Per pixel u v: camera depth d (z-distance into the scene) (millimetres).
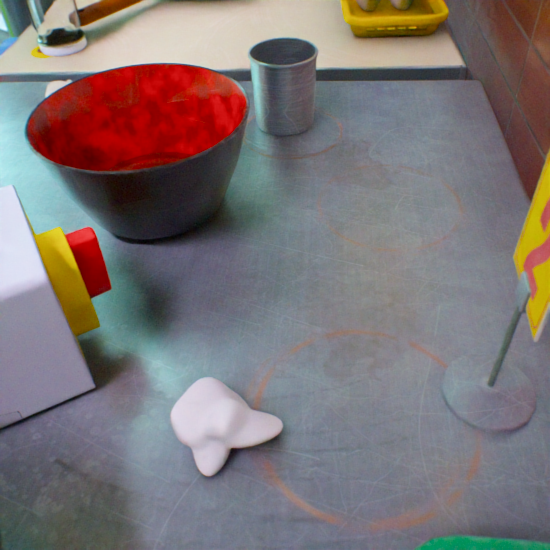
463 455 318
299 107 554
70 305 331
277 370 366
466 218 468
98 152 498
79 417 348
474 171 516
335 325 391
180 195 405
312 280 424
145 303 414
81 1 895
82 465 325
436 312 396
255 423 313
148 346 385
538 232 270
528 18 574
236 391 356
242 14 824
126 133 511
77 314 335
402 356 370
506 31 641
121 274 437
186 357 377
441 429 331
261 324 395
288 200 496
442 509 297
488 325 385
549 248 254
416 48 714
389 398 347
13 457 330
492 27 693
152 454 328
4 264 298
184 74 491
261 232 467
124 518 302
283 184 514
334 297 410
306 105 558
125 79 493
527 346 371
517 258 300
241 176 526
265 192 506
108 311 410
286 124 563
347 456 321
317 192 503
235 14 825
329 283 421
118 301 417
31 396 335
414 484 308
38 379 330
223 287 422
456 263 430
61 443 335
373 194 497
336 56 707
